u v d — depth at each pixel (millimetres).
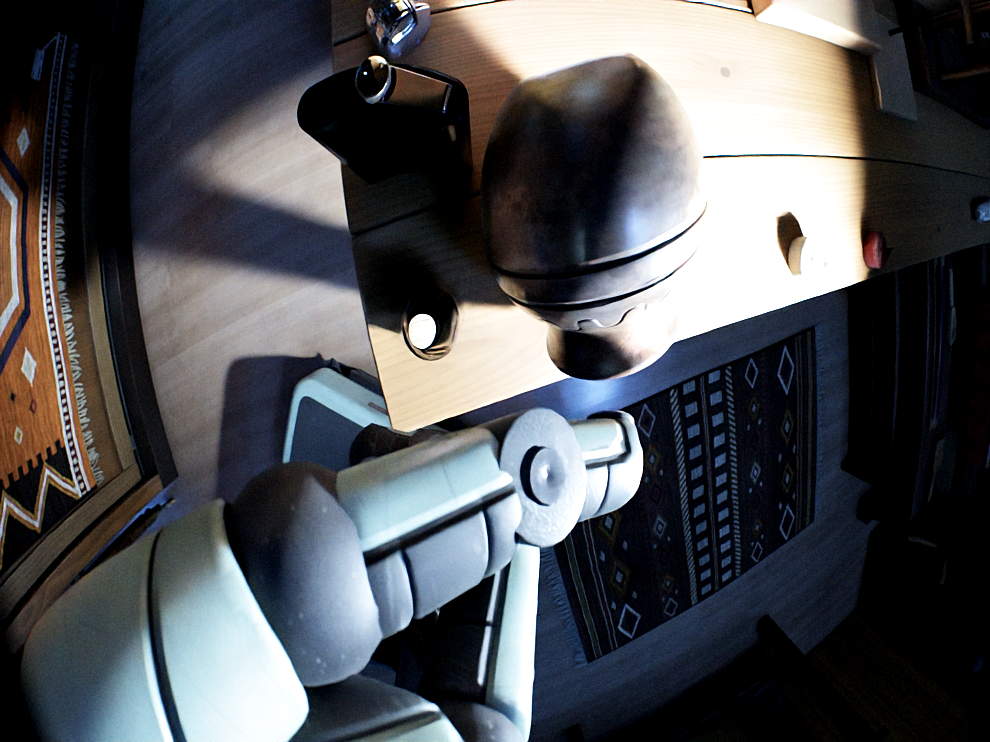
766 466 1407
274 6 573
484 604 51
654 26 296
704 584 1407
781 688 1488
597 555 1209
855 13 333
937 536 1382
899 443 1822
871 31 347
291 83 659
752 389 1312
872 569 1865
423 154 212
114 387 446
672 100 180
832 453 1566
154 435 579
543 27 265
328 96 133
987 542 1131
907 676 1454
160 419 616
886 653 1638
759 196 364
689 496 1295
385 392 276
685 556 1342
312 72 677
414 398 285
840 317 1438
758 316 1275
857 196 418
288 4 592
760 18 321
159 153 494
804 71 359
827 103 378
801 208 386
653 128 167
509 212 179
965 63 454
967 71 363
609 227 171
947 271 1037
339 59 213
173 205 558
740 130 344
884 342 1365
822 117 378
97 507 317
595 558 1208
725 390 1270
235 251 681
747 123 345
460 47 247
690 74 316
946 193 517
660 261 187
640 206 171
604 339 233
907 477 1343
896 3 402
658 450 1217
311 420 626
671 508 1277
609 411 75
